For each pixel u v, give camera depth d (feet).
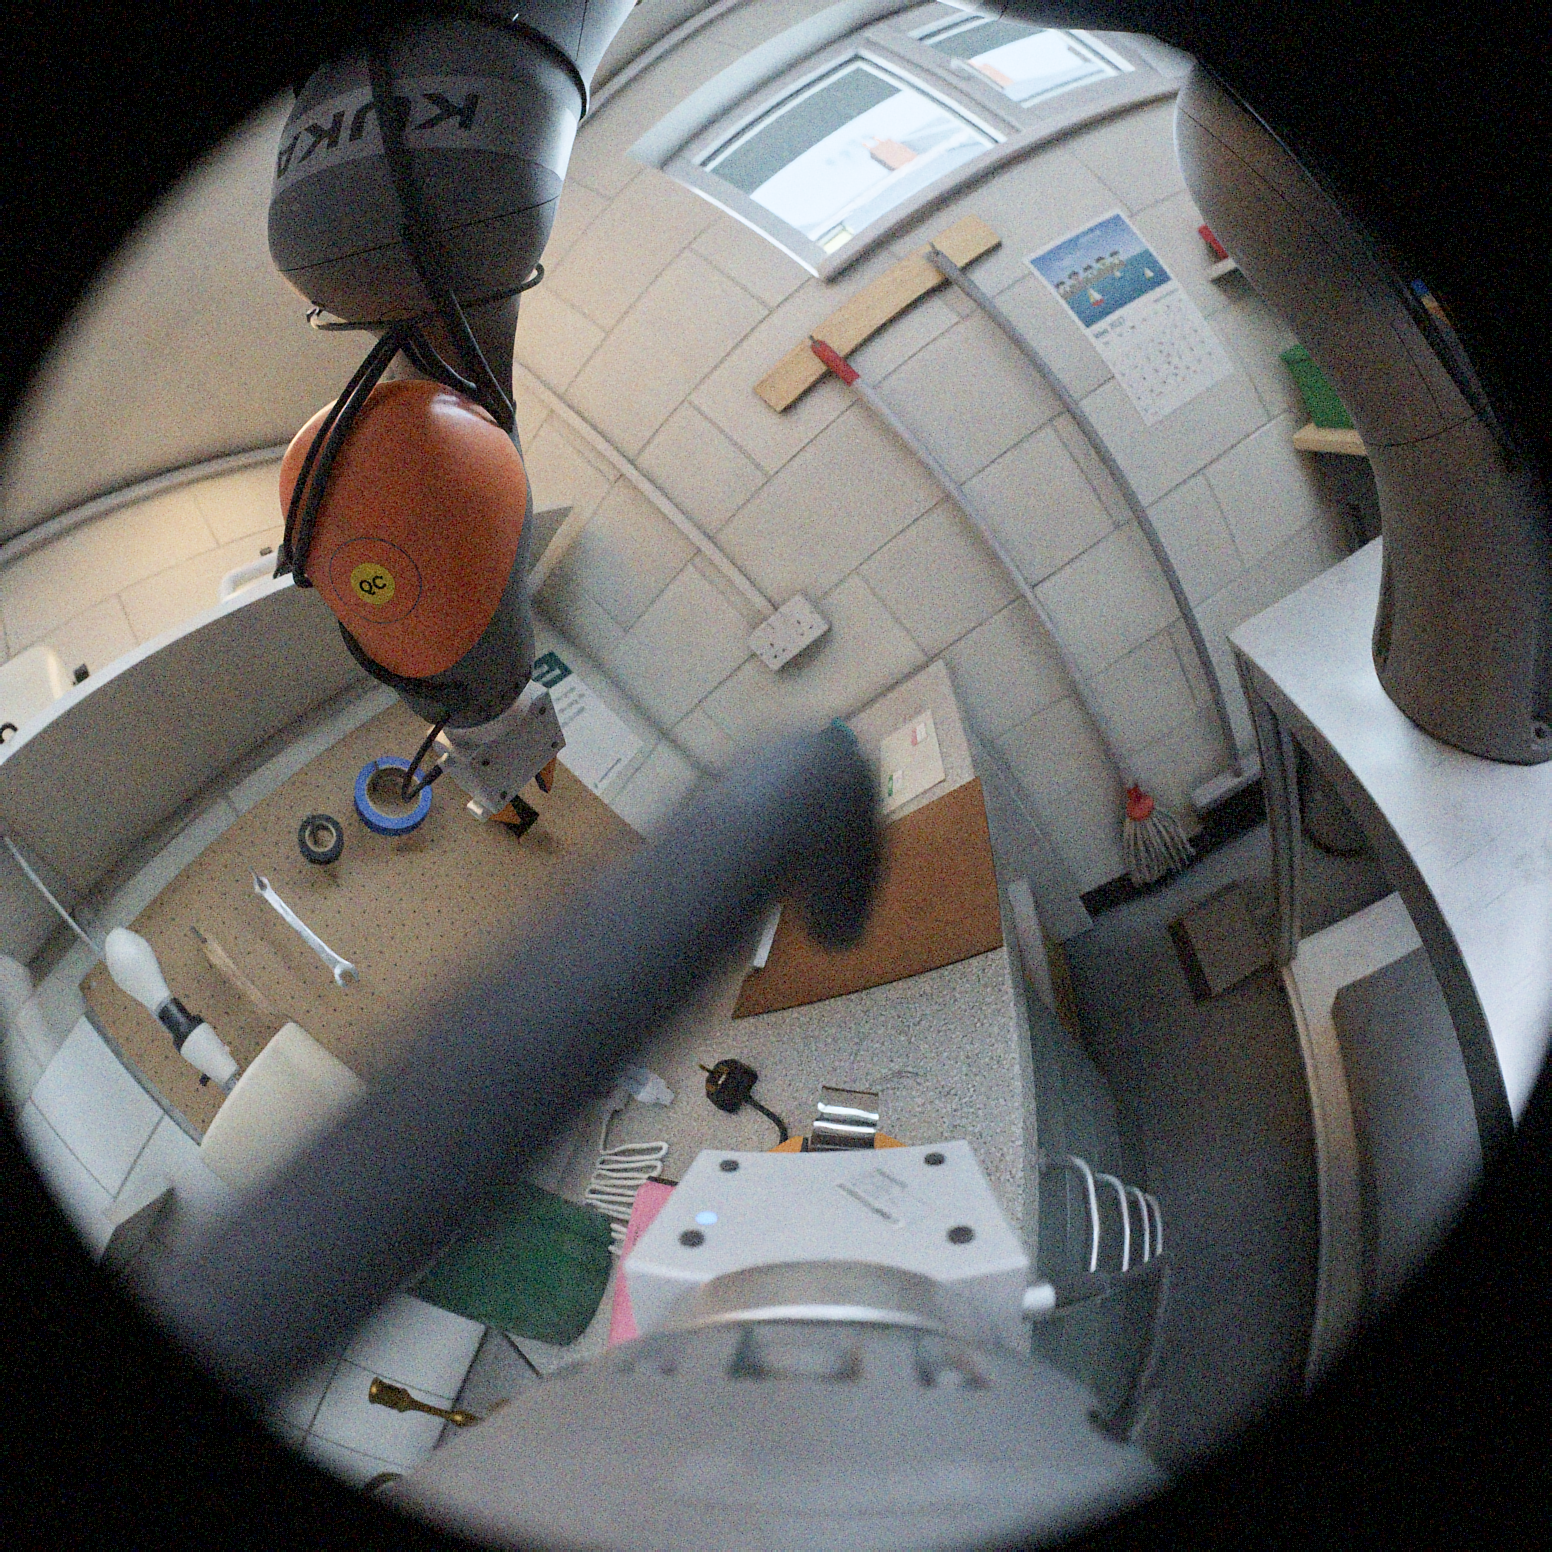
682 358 2.141
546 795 2.523
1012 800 3.072
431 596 0.598
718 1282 0.185
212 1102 0.646
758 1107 1.181
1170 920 2.950
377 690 2.044
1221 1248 0.958
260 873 1.206
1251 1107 1.480
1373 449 0.290
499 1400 0.476
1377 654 0.551
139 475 0.851
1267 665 0.929
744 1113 1.224
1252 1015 1.888
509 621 0.782
